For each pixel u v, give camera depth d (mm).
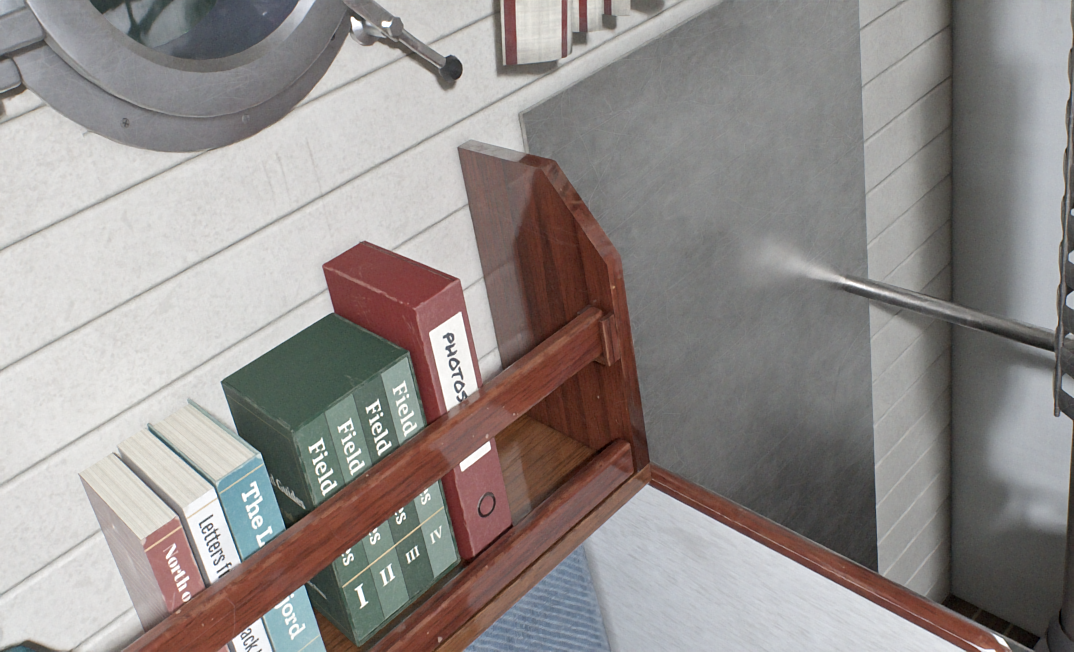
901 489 1903
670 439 1374
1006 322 1417
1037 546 1953
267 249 925
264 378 895
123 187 828
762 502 1564
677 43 1222
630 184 1217
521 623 1144
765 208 1411
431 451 850
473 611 912
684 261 1316
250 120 880
